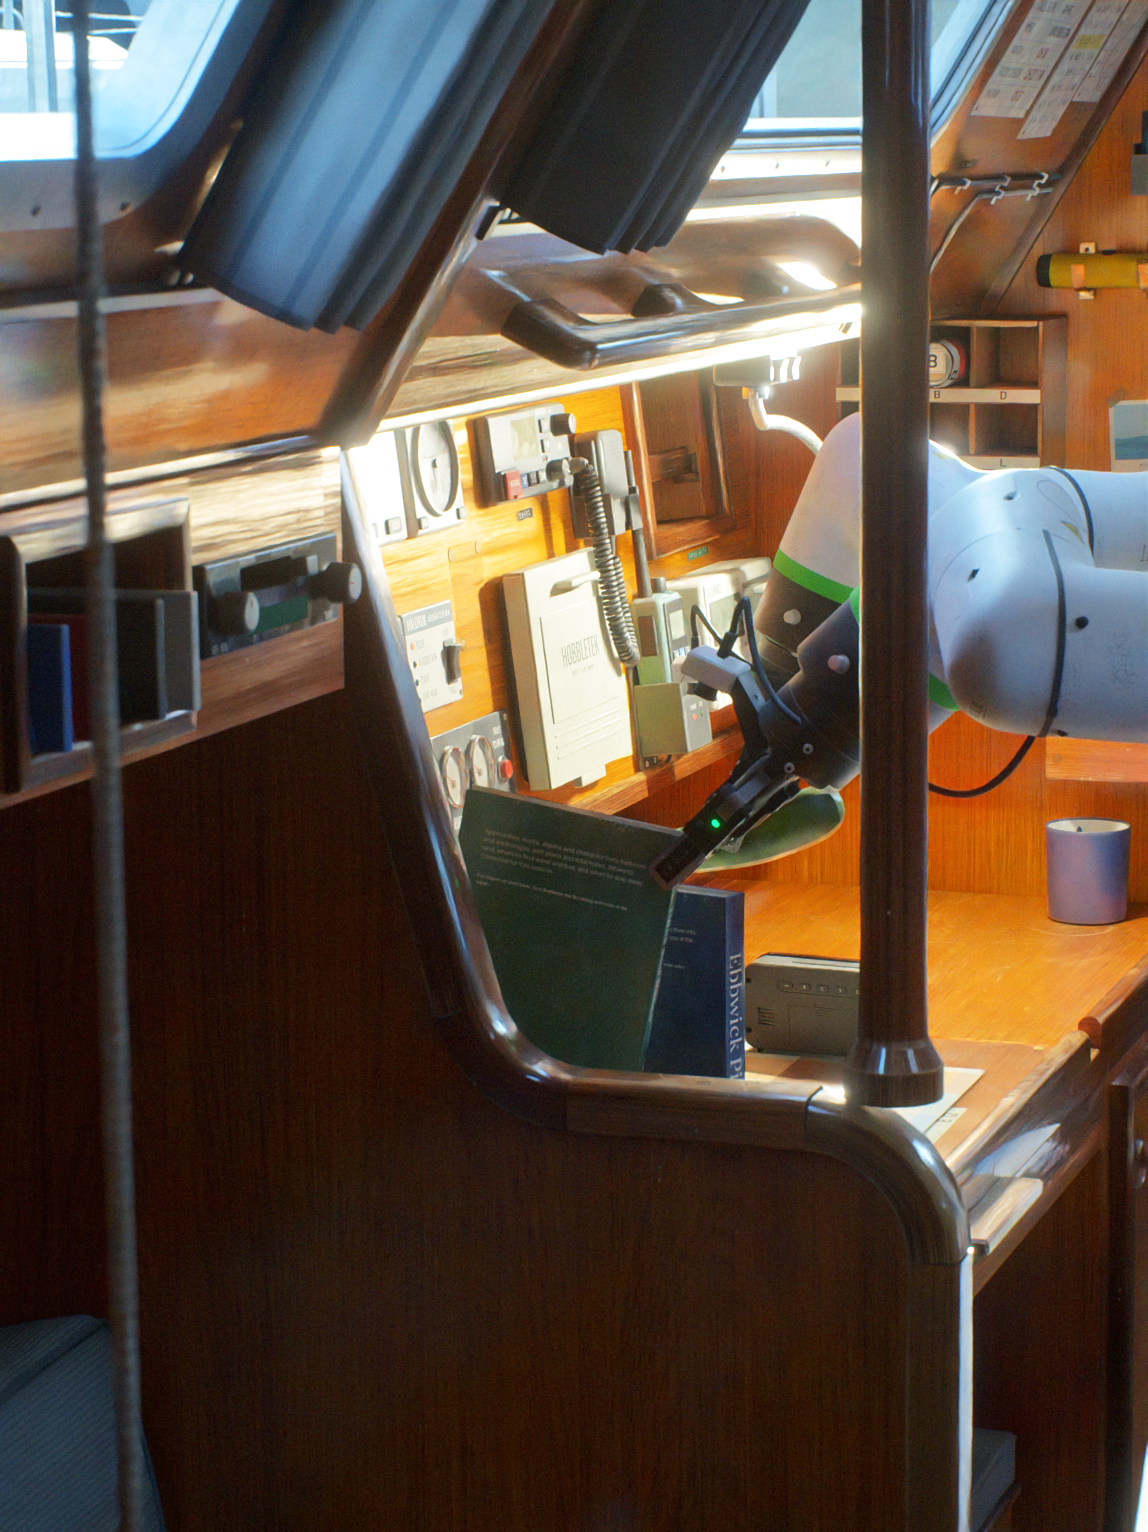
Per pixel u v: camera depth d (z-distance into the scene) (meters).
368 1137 2.378
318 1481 2.429
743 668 2.512
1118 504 2.935
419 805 2.319
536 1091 2.320
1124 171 3.681
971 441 3.666
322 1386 2.417
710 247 2.762
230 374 2.068
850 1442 2.300
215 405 2.076
